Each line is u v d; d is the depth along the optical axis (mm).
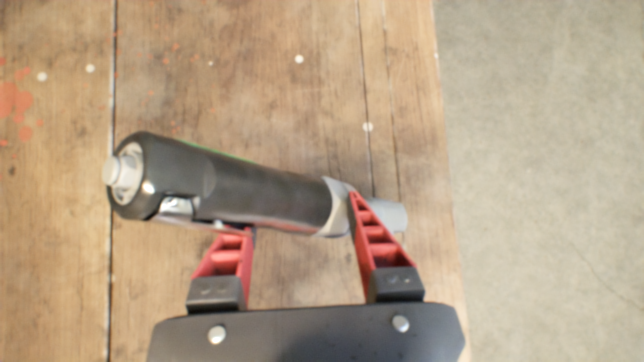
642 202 1283
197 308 134
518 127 1304
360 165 363
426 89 378
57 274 338
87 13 375
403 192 361
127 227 346
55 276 337
